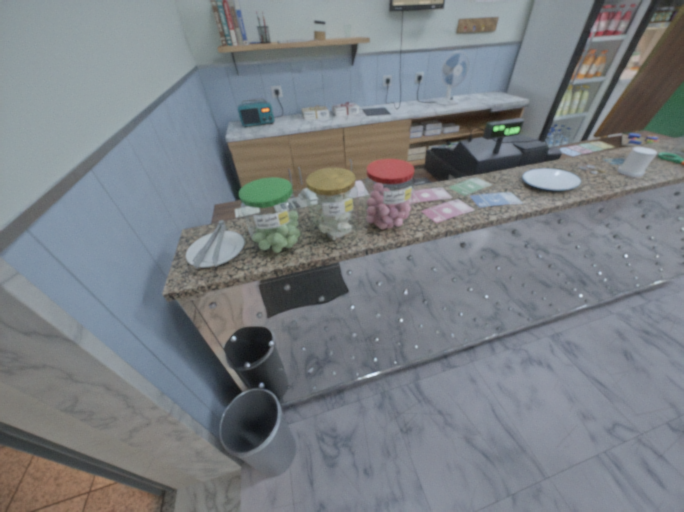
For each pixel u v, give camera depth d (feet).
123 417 2.187
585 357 4.727
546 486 3.467
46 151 1.691
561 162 3.615
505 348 4.908
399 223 2.528
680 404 4.118
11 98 1.535
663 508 3.276
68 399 1.870
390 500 3.422
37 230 1.514
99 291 1.872
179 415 2.489
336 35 7.023
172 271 2.281
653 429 3.889
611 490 3.415
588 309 5.476
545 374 4.532
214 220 3.747
